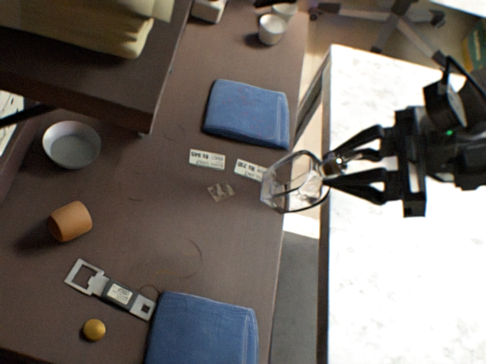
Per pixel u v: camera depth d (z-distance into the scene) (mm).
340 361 872
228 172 934
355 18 2722
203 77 1051
